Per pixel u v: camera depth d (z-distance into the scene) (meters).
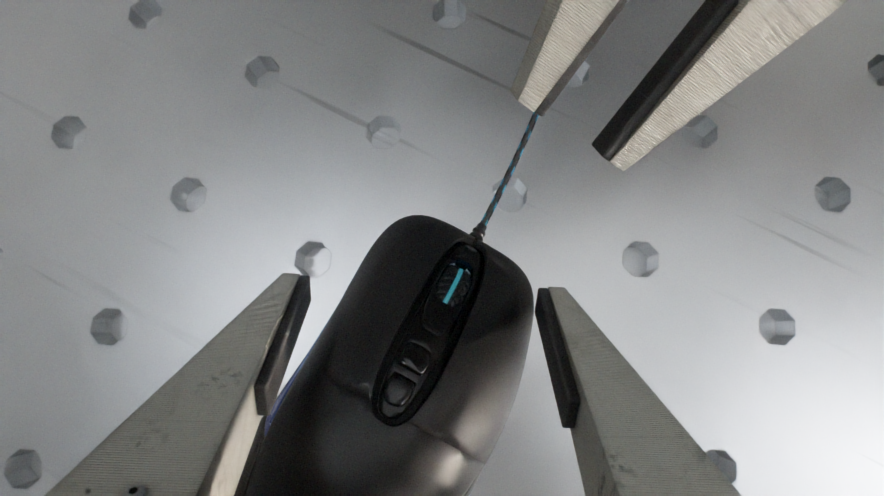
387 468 0.092
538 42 0.093
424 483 0.094
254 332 0.095
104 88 0.205
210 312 0.192
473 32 0.208
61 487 0.065
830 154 0.200
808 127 0.202
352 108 0.204
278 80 0.206
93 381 0.189
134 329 0.192
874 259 0.194
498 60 0.206
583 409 0.087
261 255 0.195
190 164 0.201
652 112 0.098
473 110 0.203
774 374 0.188
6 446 0.186
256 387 0.086
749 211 0.197
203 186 0.212
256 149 0.201
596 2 0.087
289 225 0.197
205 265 0.195
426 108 0.204
